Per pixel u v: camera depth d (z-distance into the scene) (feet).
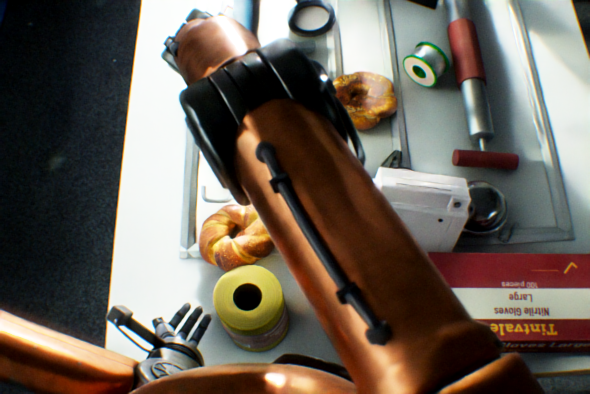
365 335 1.103
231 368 1.749
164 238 3.245
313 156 1.325
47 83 6.845
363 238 1.207
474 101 3.344
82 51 7.008
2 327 2.034
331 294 1.183
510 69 3.585
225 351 2.982
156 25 3.856
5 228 6.110
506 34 3.695
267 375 1.706
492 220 3.004
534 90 3.503
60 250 5.980
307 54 3.696
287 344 2.982
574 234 3.138
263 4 3.880
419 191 2.782
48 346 2.057
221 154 1.429
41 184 6.301
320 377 1.735
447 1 3.687
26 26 7.231
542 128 3.398
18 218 6.150
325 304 1.192
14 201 6.234
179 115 3.561
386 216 1.247
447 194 2.794
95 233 6.038
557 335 2.714
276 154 1.348
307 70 1.444
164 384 1.717
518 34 3.680
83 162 6.384
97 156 6.405
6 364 1.995
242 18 3.615
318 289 1.207
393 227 1.231
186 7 3.905
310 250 1.232
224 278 2.737
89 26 7.163
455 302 1.149
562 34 3.679
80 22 7.199
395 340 1.096
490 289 2.823
